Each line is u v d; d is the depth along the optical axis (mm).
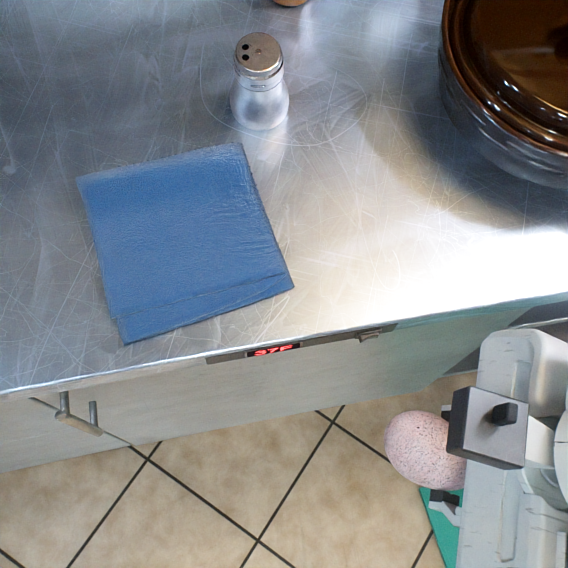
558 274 691
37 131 725
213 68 760
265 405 1204
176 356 649
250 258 671
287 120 742
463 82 650
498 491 481
